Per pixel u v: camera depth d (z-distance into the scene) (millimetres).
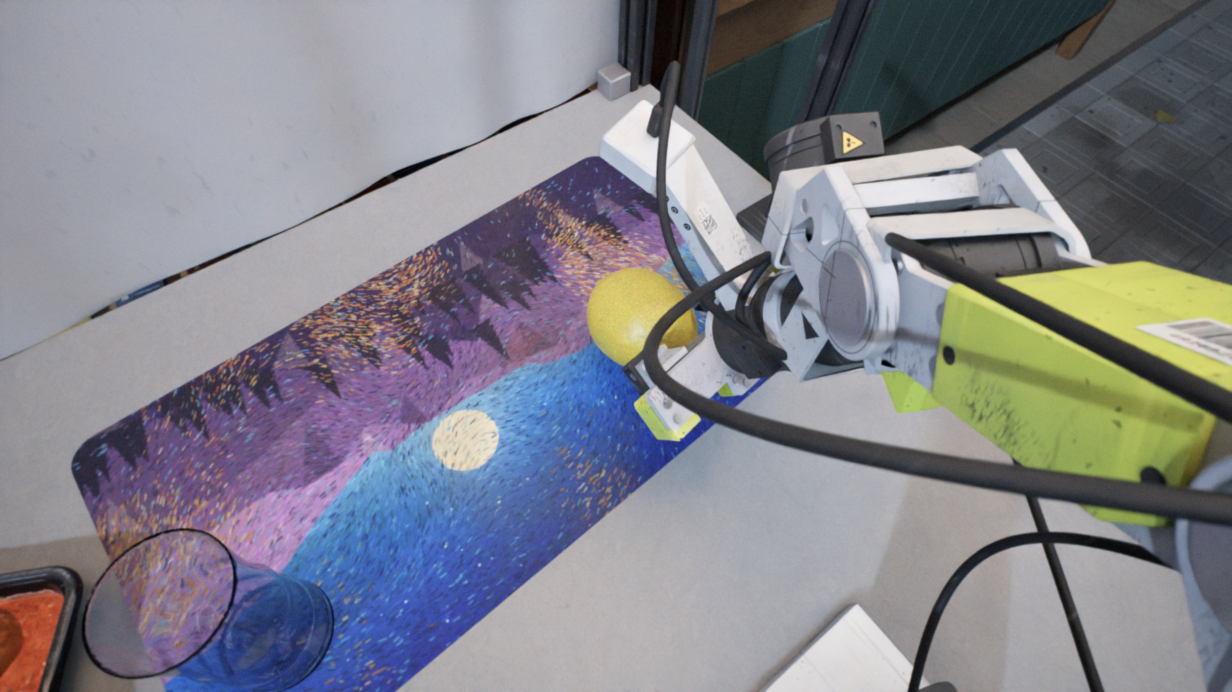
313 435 504
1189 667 431
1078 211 1931
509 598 445
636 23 669
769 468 500
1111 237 1877
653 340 198
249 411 513
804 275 266
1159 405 125
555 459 497
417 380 532
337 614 434
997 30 1720
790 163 305
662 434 371
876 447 116
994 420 172
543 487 485
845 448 119
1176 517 90
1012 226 210
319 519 468
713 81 1102
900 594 452
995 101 2203
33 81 425
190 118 498
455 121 658
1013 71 2296
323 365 537
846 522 478
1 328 519
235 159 542
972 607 448
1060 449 151
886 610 446
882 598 450
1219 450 118
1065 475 98
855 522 479
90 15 418
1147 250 1854
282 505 473
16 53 409
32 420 509
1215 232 1896
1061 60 2337
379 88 587
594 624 437
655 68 900
